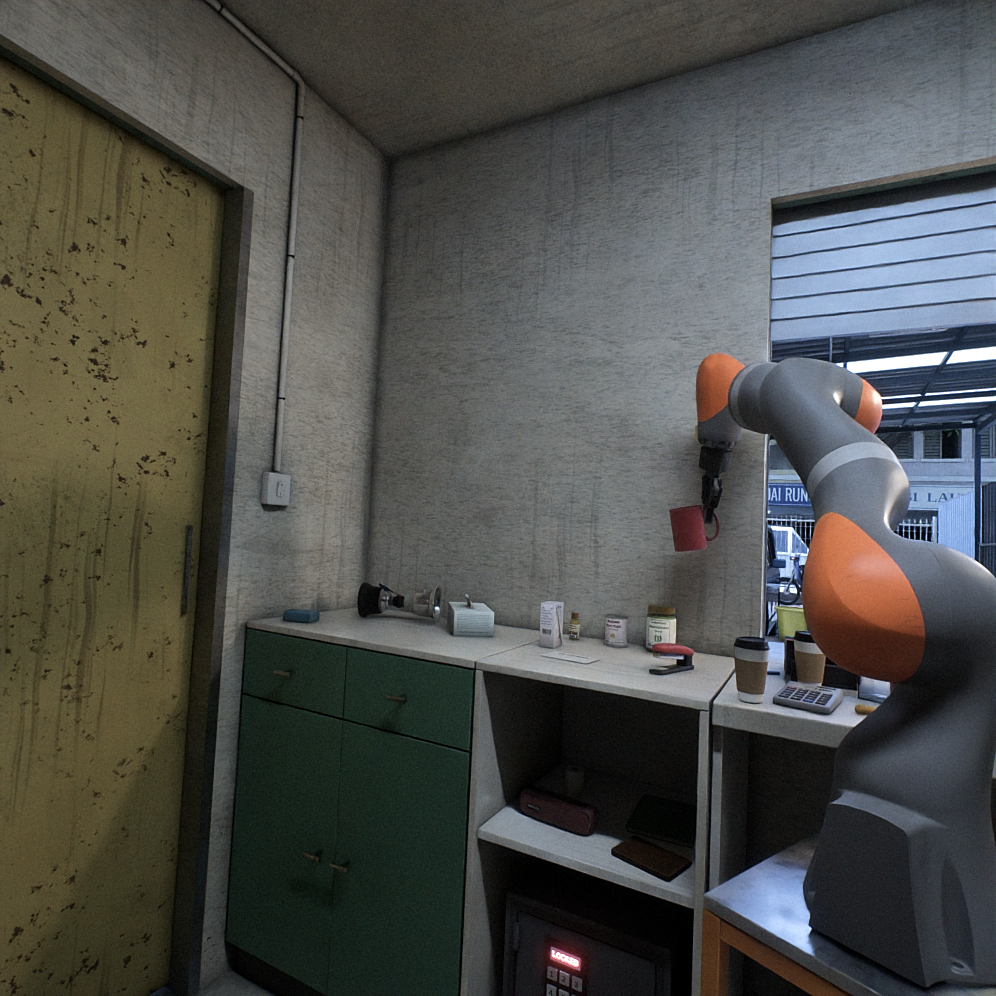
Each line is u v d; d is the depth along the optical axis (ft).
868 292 5.517
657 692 4.021
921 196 5.275
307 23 5.664
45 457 4.598
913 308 5.372
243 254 5.791
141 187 5.207
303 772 5.401
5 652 4.392
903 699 2.700
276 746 5.573
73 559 4.781
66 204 4.697
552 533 6.326
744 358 5.559
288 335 6.220
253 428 5.941
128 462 5.147
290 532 6.374
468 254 7.053
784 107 5.545
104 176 4.940
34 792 4.569
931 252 5.263
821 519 2.977
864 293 5.531
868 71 5.245
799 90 5.495
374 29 5.688
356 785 5.118
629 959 4.213
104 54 4.668
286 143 6.245
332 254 6.850
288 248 6.242
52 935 4.692
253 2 5.467
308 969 5.224
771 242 5.716
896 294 5.414
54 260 4.630
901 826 2.312
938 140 4.972
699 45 5.655
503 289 6.802
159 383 5.375
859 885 2.389
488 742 4.743
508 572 6.533
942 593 2.448
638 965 4.182
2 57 4.319
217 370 5.787
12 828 4.448
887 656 2.497
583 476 6.209
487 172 7.008
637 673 4.545
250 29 5.772
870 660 2.536
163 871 5.481
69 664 4.768
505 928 4.654
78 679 4.827
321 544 6.771
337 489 6.980
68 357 4.726
